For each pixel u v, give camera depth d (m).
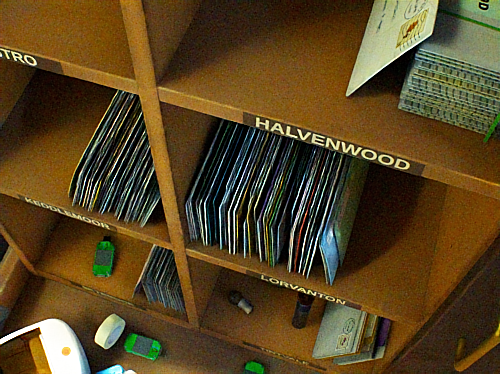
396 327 0.860
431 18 0.398
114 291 1.028
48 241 1.071
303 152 0.720
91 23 0.511
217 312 1.011
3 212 0.894
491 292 0.528
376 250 0.739
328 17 0.514
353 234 0.749
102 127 0.738
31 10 0.519
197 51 0.496
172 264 0.956
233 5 0.520
